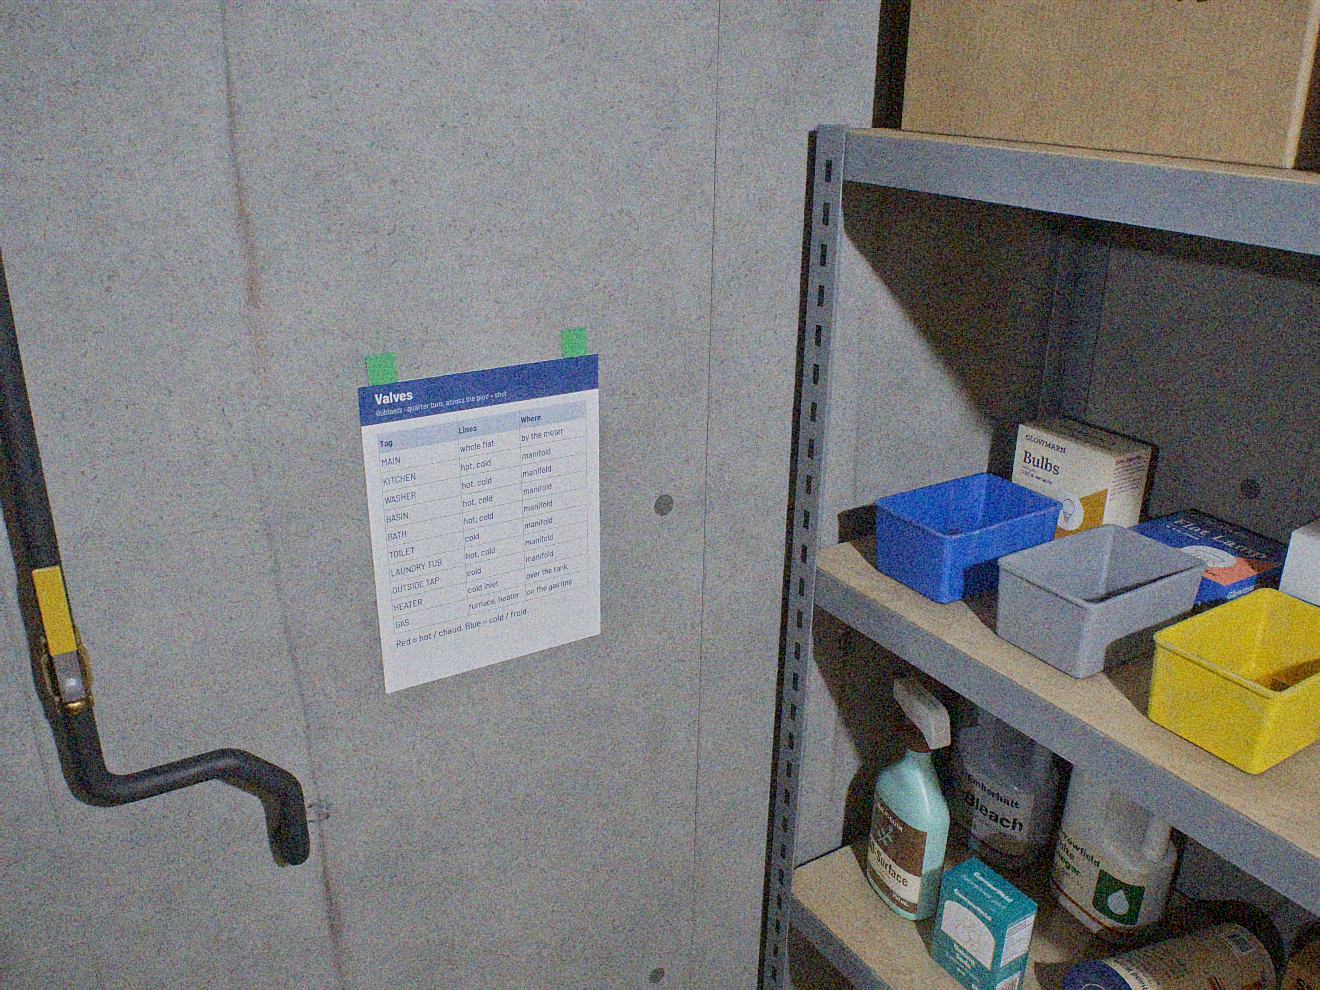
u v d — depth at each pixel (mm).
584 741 1112
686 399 1043
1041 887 1293
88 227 730
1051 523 1091
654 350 1006
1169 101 772
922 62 951
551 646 1049
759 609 1184
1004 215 1190
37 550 723
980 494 1174
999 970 1104
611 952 1236
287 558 883
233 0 732
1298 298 1047
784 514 1158
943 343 1203
